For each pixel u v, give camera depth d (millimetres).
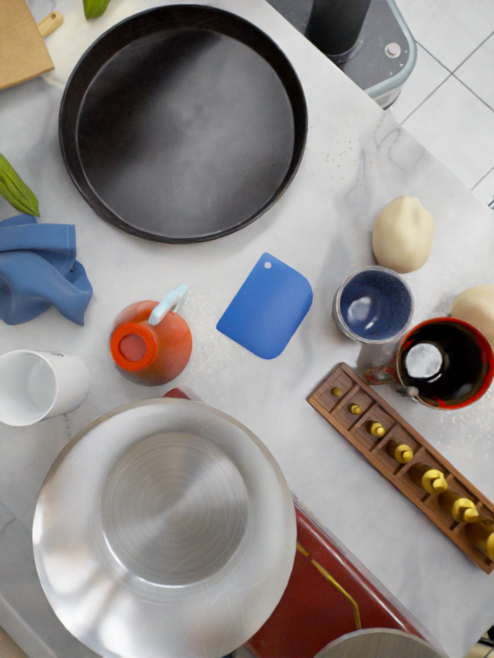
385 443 513
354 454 523
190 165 552
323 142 553
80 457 347
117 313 539
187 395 454
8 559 462
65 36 568
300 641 424
